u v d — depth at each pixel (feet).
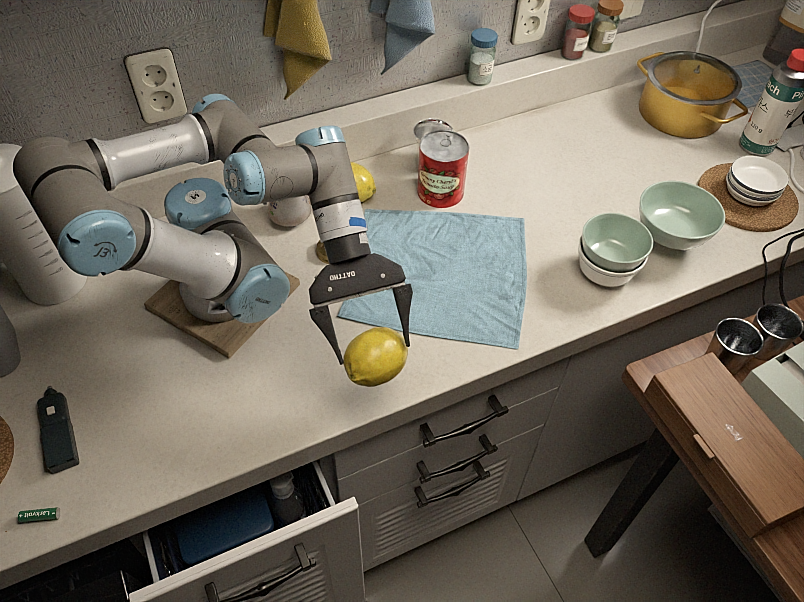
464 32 4.293
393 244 3.961
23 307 3.643
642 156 4.488
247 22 3.638
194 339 3.531
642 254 3.664
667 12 4.936
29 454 3.122
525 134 4.612
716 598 5.384
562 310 3.684
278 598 3.626
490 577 5.457
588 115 4.753
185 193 3.151
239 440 3.181
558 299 3.731
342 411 3.283
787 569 3.143
